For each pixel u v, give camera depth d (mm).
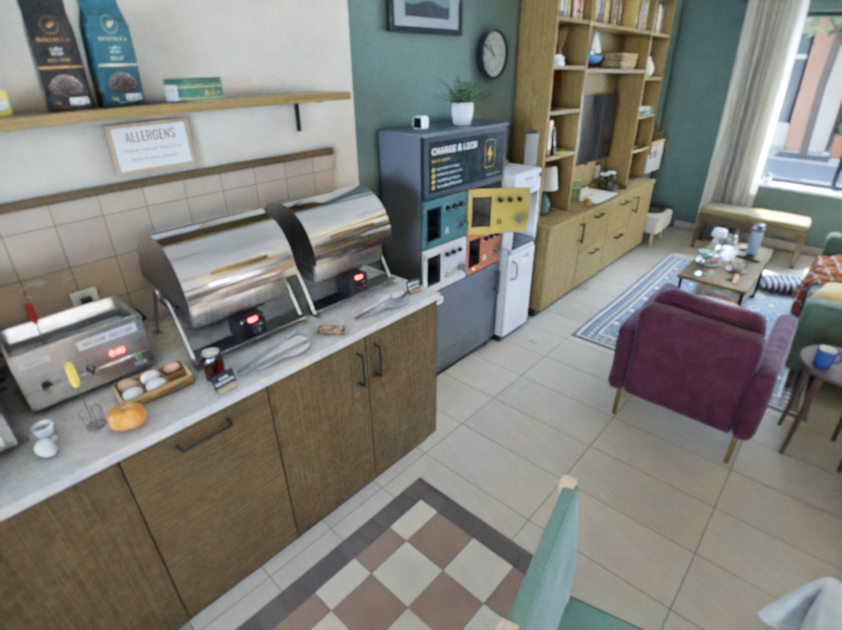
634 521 2051
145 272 1651
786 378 2964
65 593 1226
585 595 1760
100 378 1444
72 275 1581
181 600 1561
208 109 1526
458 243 2678
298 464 1757
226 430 1466
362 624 1676
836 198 4615
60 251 1533
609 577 1822
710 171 5173
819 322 2592
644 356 2371
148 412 1356
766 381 2021
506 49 2888
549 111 3055
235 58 1769
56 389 1358
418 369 2147
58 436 1263
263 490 1664
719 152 5030
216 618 1692
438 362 2910
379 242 1982
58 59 1275
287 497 1768
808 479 2228
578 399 2822
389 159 2400
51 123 1230
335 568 1873
